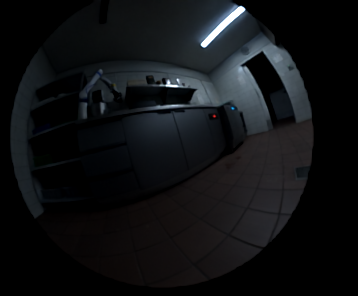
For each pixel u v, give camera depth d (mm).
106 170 684
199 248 191
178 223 403
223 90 2464
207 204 494
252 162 716
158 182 839
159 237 315
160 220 465
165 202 685
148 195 856
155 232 358
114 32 818
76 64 1043
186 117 1112
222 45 1376
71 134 954
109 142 740
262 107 1537
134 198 796
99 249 183
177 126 1035
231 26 711
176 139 999
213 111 1382
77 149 738
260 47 762
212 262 96
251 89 1613
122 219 502
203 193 647
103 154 701
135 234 348
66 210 485
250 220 197
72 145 991
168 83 1495
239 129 1453
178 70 2126
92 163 645
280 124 1295
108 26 651
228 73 2062
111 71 1399
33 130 441
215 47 1488
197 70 2531
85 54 963
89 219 448
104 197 628
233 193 472
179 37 1240
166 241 279
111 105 1339
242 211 283
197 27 953
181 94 1885
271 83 1751
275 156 506
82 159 612
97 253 150
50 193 444
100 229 358
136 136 844
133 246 253
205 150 1142
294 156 264
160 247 243
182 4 453
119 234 339
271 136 1023
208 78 2696
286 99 1306
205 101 2259
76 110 1061
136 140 838
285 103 1409
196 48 1578
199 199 588
